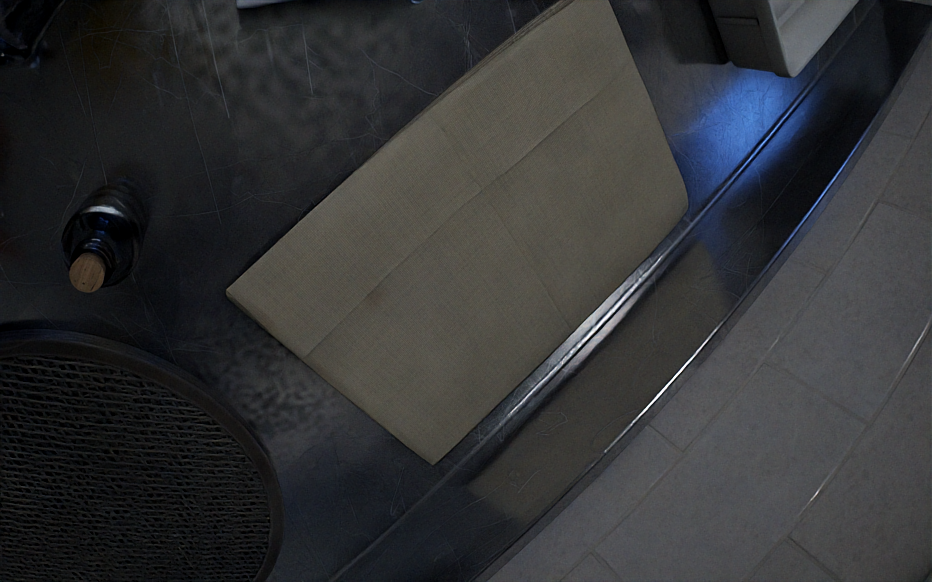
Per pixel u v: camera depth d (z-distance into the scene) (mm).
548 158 380
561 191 397
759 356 391
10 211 232
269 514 382
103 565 325
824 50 505
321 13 276
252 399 350
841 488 292
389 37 300
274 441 371
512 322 425
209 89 265
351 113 309
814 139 464
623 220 439
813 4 427
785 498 313
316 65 288
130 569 337
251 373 343
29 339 250
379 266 351
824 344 362
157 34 239
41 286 255
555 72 353
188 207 284
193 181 280
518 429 458
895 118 437
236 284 309
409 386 399
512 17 330
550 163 383
